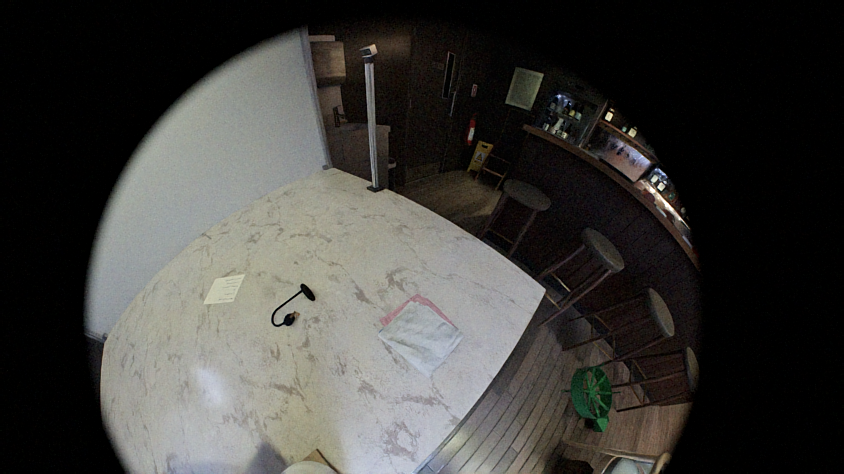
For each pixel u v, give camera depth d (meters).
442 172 2.396
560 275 1.201
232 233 0.537
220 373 0.304
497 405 0.924
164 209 0.356
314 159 0.712
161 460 0.179
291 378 0.311
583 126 0.923
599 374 0.854
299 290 0.405
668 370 0.563
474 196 2.056
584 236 0.642
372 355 0.336
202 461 0.210
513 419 0.881
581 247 0.670
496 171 2.389
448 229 0.522
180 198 0.387
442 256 0.462
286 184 0.718
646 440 0.616
